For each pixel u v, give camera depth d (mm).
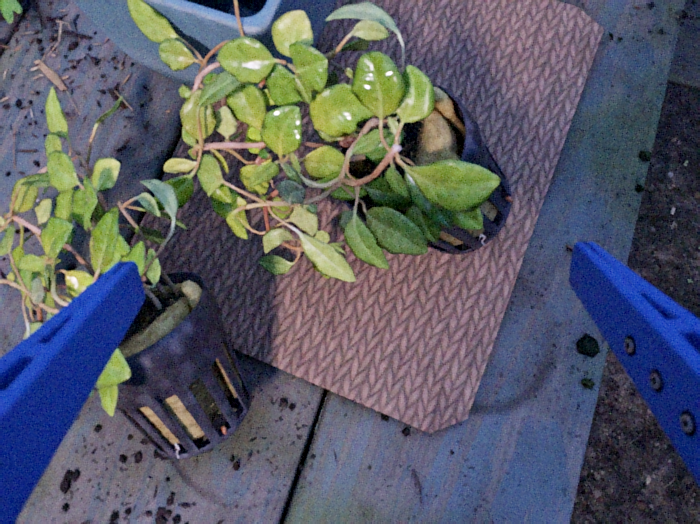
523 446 220
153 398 177
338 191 190
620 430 950
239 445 225
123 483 224
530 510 214
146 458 226
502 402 225
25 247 253
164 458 224
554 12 267
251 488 221
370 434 224
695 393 74
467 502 216
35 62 278
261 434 226
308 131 256
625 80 261
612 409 959
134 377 169
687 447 77
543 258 240
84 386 95
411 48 265
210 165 188
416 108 154
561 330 231
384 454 222
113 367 151
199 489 222
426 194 159
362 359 228
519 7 268
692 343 84
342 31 270
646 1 271
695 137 1082
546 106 254
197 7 170
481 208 193
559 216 245
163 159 262
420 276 236
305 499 219
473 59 262
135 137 265
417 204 165
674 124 1091
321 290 236
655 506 915
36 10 287
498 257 236
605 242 241
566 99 254
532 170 246
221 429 202
